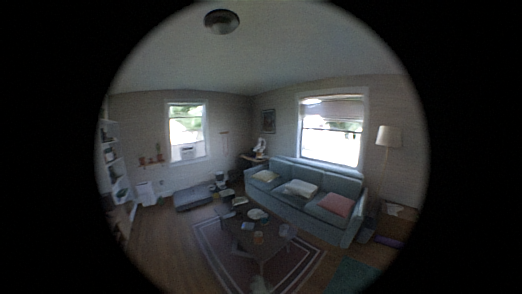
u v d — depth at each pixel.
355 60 0.974
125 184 1.471
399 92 0.897
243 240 0.975
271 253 0.834
